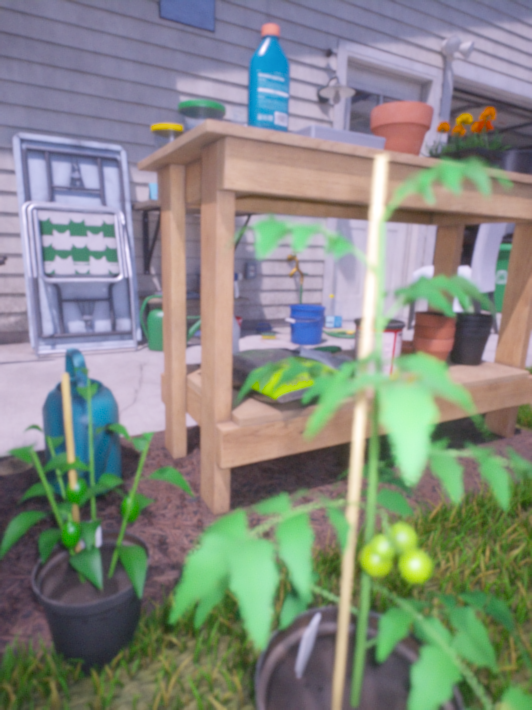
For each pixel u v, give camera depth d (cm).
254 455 97.8
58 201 257.8
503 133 605.5
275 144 84.7
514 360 145.0
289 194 88.3
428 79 377.2
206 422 100.5
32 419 159.1
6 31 238.7
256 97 86.1
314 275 365.1
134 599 63.2
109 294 267.6
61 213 249.7
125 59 268.6
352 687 44.3
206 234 91.7
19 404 173.2
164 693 58.6
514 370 141.6
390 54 352.4
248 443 96.4
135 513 64.3
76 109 261.5
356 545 89.9
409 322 366.4
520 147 702.2
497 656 66.9
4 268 261.8
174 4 273.1
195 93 290.5
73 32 253.3
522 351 143.0
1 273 262.3
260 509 34.7
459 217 154.4
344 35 331.0
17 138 247.0
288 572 82.3
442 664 31.3
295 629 52.7
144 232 293.1
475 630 44.6
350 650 51.0
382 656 33.6
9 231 258.8
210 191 88.1
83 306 260.7
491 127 119.8
